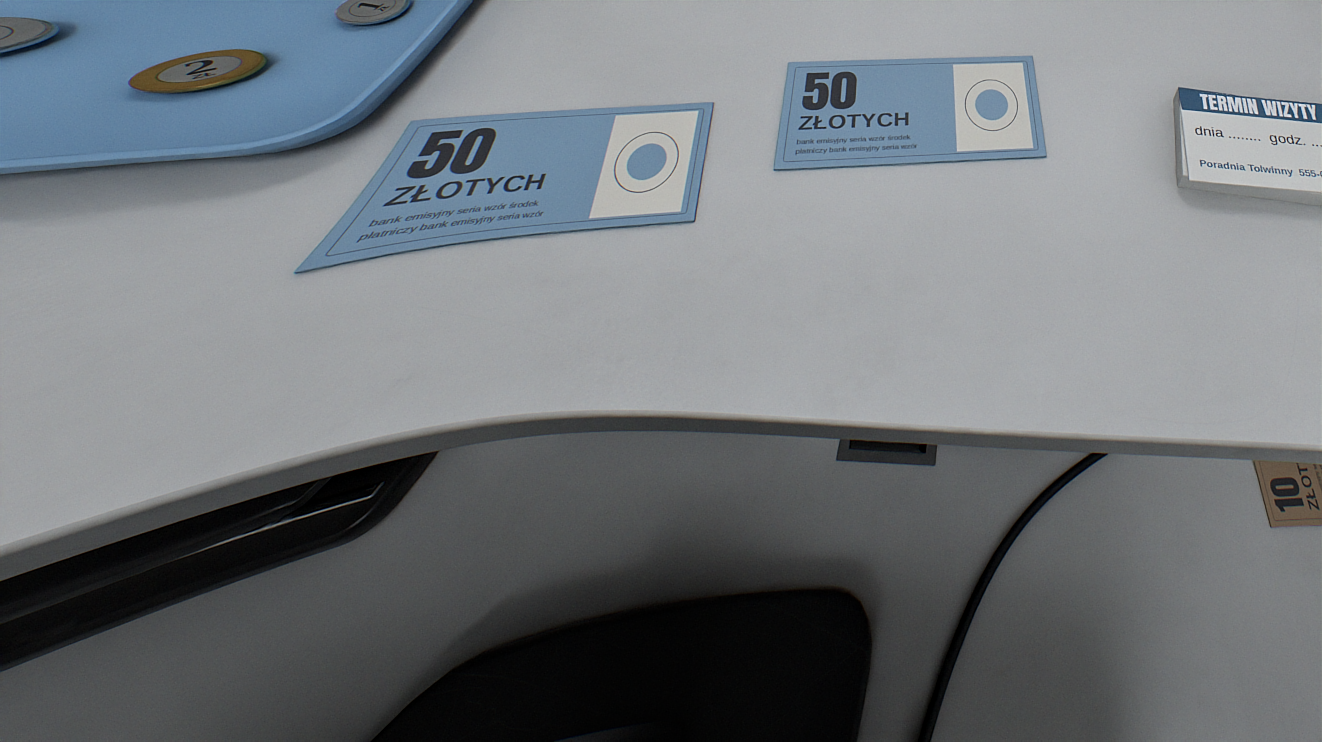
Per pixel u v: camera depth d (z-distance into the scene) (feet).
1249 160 1.219
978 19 1.428
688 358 0.970
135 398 0.956
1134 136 1.280
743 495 1.705
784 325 1.011
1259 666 1.624
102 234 1.064
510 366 0.949
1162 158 1.256
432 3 1.316
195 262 1.036
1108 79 1.360
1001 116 1.274
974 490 1.753
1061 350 1.026
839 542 1.664
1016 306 1.062
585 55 1.279
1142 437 0.961
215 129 1.144
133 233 1.062
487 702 1.518
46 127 1.149
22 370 0.983
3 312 1.019
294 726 1.573
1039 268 1.103
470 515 1.684
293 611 1.642
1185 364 1.030
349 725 1.563
